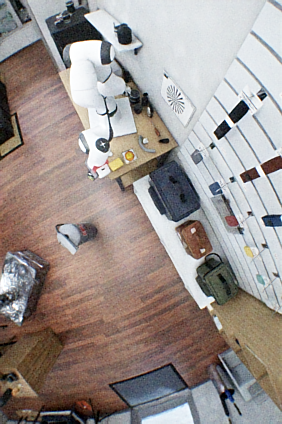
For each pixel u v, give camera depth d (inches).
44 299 67.22
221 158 29.91
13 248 72.49
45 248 72.51
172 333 62.70
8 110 87.11
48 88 90.93
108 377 57.15
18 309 53.83
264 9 8.81
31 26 87.49
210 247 42.73
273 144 17.45
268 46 11.25
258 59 13.01
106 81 32.02
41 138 83.82
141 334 63.12
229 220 31.45
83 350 61.20
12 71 97.11
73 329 63.92
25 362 38.27
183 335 62.17
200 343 60.56
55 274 69.95
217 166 32.51
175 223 52.39
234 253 40.95
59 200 76.96
